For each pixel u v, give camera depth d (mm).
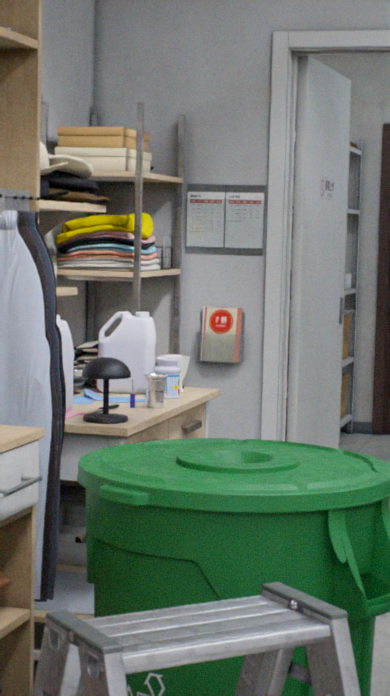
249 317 5167
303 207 5207
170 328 5255
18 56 3562
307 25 5023
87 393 4229
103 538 2756
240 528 2597
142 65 5204
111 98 5248
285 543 2612
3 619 3137
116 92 5241
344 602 2658
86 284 5283
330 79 5562
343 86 5823
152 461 2912
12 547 3226
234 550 2602
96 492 2731
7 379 3438
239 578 2608
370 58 9024
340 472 2835
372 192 9088
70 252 4839
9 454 3014
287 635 2034
